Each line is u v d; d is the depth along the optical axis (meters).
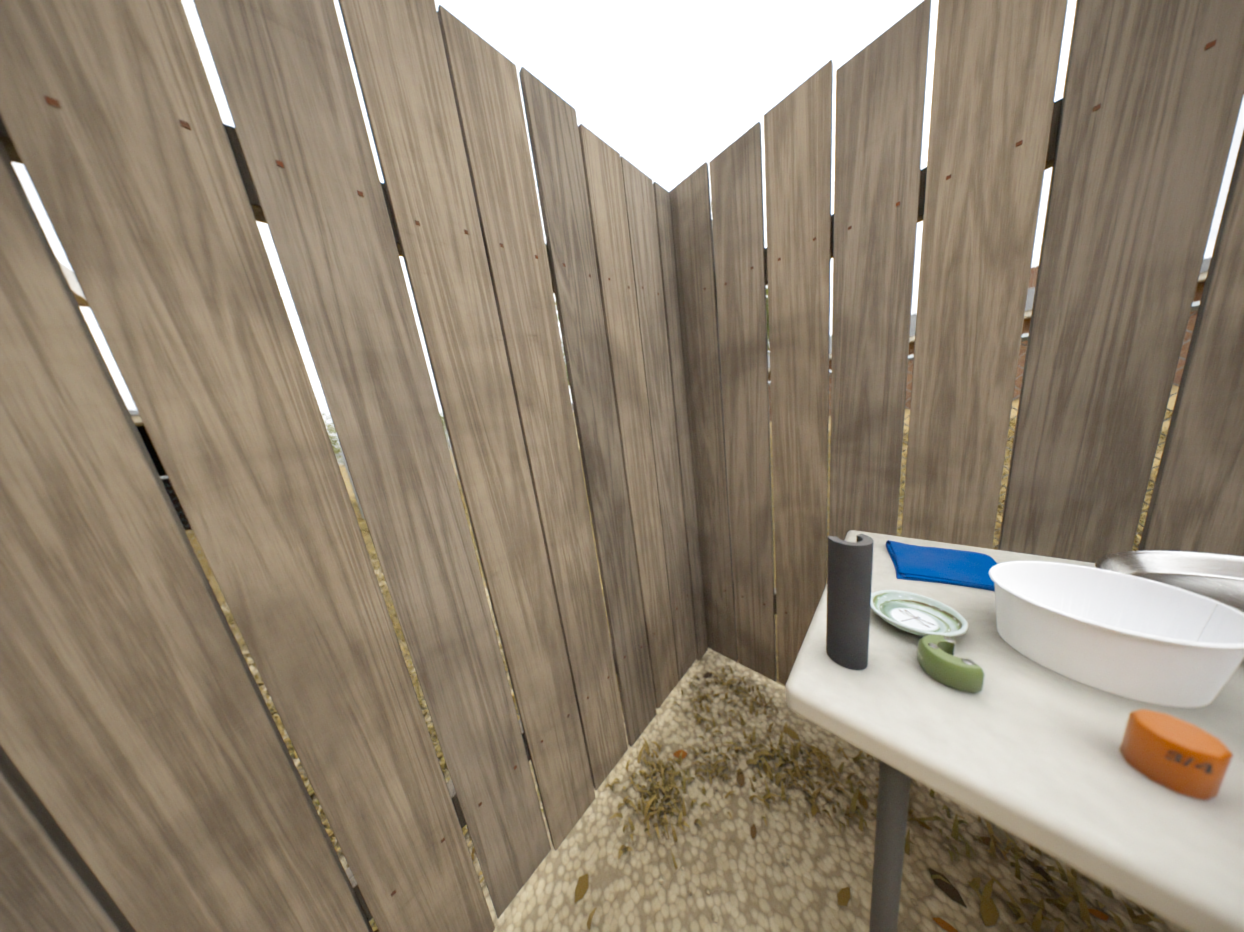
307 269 0.377
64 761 0.281
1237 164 0.385
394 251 0.438
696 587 1.151
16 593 0.262
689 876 0.667
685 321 0.978
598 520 0.762
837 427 0.751
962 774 0.247
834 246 0.674
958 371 0.588
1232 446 0.425
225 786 0.351
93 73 0.275
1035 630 0.322
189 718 0.330
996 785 0.237
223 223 0.330
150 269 0.300
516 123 0.561
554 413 0.652
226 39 0.325
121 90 0.285
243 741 0.359
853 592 0.329
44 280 0.264
